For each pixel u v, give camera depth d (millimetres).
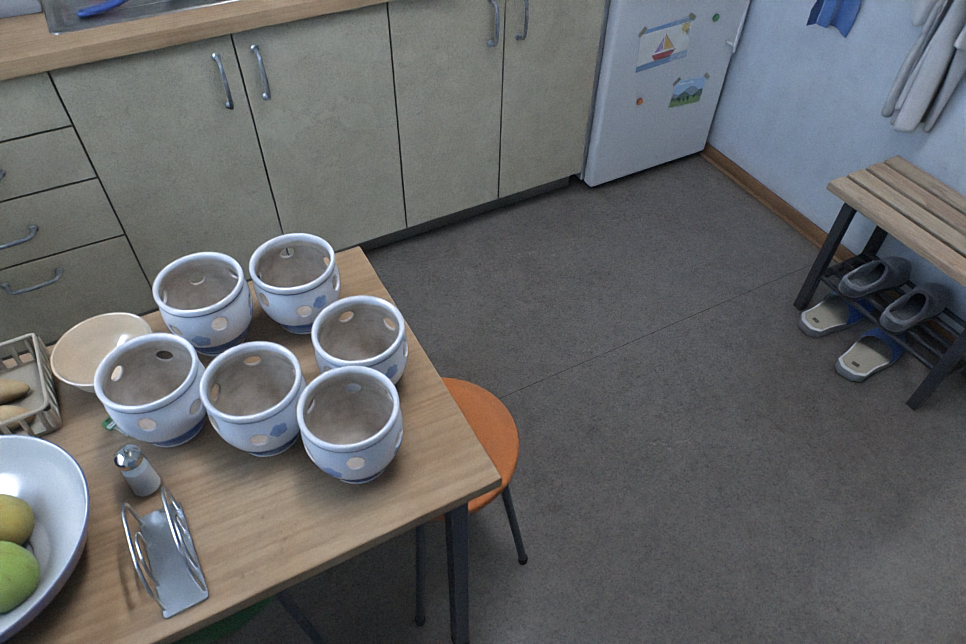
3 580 789
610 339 2141
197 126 1754
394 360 983
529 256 2392
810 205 2446
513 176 2402
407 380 1083
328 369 1050
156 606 845
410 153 2126
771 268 2367
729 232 2492
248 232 2037
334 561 898
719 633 1555
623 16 2126
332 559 892
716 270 2357
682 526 1727
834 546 1697
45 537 882
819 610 1592
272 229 2071
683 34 2295
